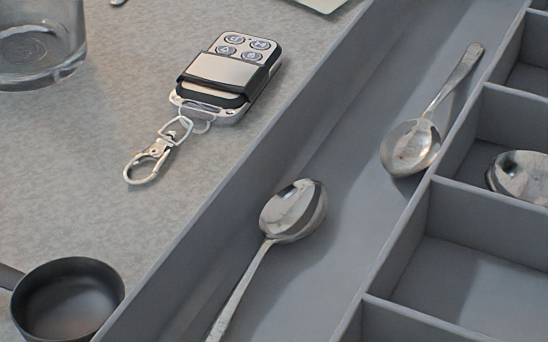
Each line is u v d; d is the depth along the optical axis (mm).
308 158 483
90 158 491
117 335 357
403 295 413
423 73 539
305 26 585
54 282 417
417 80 534
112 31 583
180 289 398
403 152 483
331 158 484
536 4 549
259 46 546
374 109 514
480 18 583
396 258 400
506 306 408
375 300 366
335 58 492
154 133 507
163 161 483
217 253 424
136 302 364
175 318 400
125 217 458
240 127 510
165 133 506
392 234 393
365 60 540
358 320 369
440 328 356
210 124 512
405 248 411
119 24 588
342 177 472
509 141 485
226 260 428
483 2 597
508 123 479
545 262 418
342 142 493
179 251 386
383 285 392
